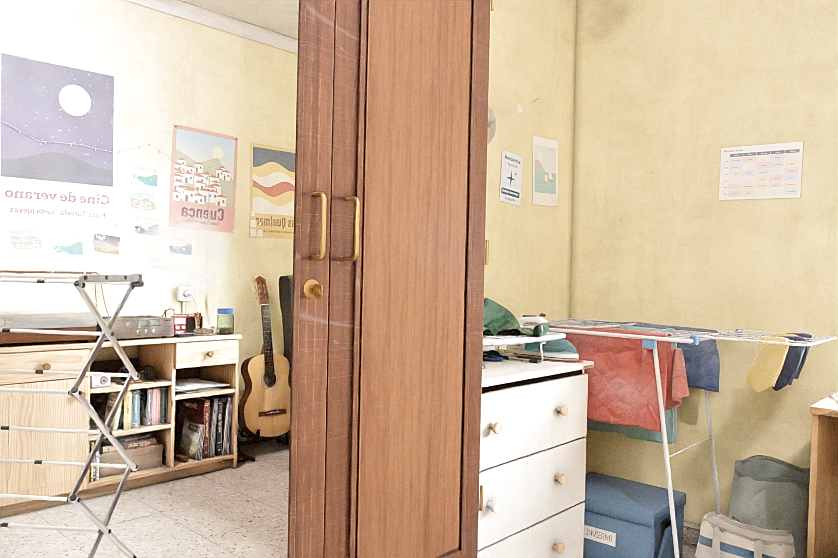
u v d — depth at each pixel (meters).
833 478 2.059
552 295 3.011
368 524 1.384
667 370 2.318
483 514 1.906
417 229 1.473
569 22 3.067
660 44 2.834
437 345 1.531
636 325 2.747
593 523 2.502
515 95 2.764
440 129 1.522
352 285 1.342
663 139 2.823
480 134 1.637
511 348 2.422
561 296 3.069
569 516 2.265
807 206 2.448
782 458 2.498
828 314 2.399
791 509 2.177
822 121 2.416
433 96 1.501
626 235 2.935
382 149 1.389
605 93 3.008
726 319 2.642
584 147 3.079
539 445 2.115
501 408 1.959
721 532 2.121
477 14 1.618
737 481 2.304
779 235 2.512
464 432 1.608
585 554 2.523
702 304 2.707
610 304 2.984
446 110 1.535
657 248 2.838
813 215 2.434
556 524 2.204
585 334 2.473
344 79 1.314
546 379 2.414
